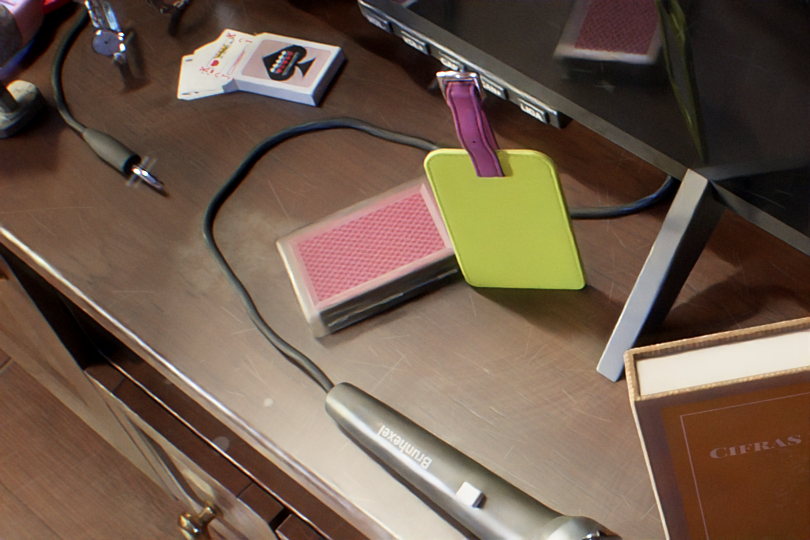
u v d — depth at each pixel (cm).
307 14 110.1
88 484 159.2
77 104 108.0
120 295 99.1
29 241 102.1
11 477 160.4
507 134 102.9
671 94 85.4
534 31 90.0
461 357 94.5
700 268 96.3
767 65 77.6
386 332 95.9
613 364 92.8
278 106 106.0
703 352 70.2
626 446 90.6
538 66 92.7
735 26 76.9
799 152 81.4
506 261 94.6
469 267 95.4
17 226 102.9
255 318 96.4
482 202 90.3
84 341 128.4
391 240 97.1
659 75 84.8
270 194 102.1
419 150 102.9
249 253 99.9
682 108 85.7
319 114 105.2
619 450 90.5
